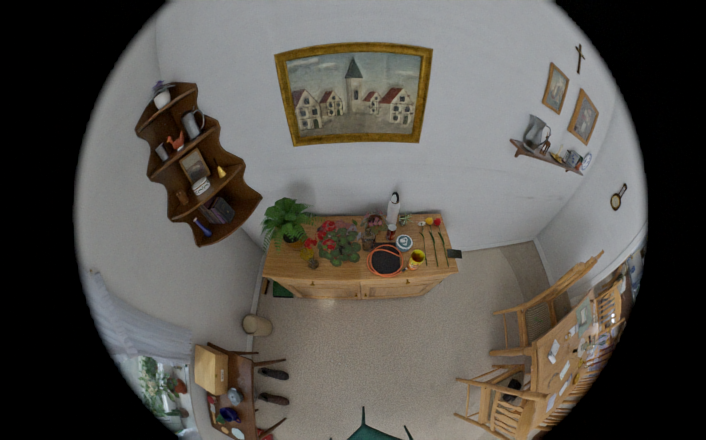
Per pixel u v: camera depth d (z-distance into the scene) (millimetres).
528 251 1719
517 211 1279
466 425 544
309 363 1145
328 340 1299
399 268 986
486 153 840
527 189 1046
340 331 1356
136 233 348
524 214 1321
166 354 284
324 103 640
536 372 378
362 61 504
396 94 612
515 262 1651
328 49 453
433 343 1235
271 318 1394
